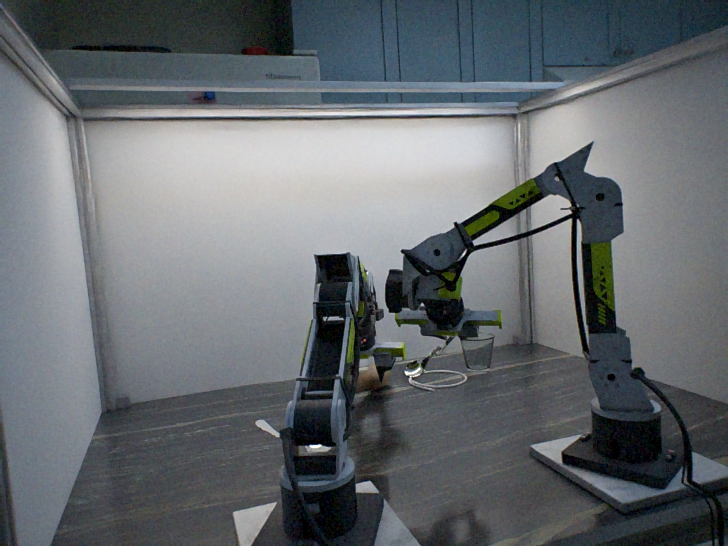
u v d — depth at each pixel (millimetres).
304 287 1464
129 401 1324
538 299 1636
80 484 940
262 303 1432
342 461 700
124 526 797
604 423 838
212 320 1396
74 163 1248
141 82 1134
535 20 2309
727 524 800
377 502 751
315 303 889
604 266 814
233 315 1411
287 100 1602
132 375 1348
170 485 911
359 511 732
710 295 1113
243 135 1386
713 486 789
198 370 1395
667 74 1158
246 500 844
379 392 1303
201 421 1194
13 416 657
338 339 886
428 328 1010
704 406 1096
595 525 722
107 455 1052
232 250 1399
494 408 1152
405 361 1556
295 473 638
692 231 1137
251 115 1359
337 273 1119
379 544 683
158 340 1360
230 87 1189
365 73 2123
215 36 2250
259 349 1439
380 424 1106
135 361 1347
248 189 1400
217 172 1373
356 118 1473
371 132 1489
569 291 1504
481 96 2264
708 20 2574
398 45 2147
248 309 1422
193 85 1165
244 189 1397
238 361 1424
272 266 1433
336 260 959
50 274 919
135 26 2163
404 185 1530
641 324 1283
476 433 1032
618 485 787
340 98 2102
